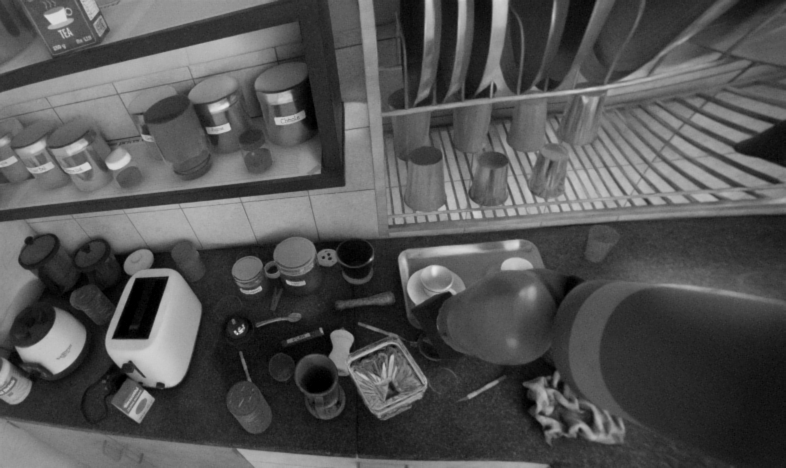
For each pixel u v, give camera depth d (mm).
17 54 802
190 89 985
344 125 899
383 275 1161
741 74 786
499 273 580
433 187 754
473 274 1083
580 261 1010
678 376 332
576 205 1038
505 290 532
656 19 561
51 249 1475
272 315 1175
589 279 972
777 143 666
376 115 618
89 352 1276
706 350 329
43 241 1449
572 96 747
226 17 601
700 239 972
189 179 898
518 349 509
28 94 1080
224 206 1261
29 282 1485
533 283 542
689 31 510
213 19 608
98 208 965
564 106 854
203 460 1198
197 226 1352
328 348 1064
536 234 1103
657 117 776
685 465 741
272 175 835
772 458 328
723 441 336
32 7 645
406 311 1047
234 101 860
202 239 1398
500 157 719
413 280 1102
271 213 1249
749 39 571
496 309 526
